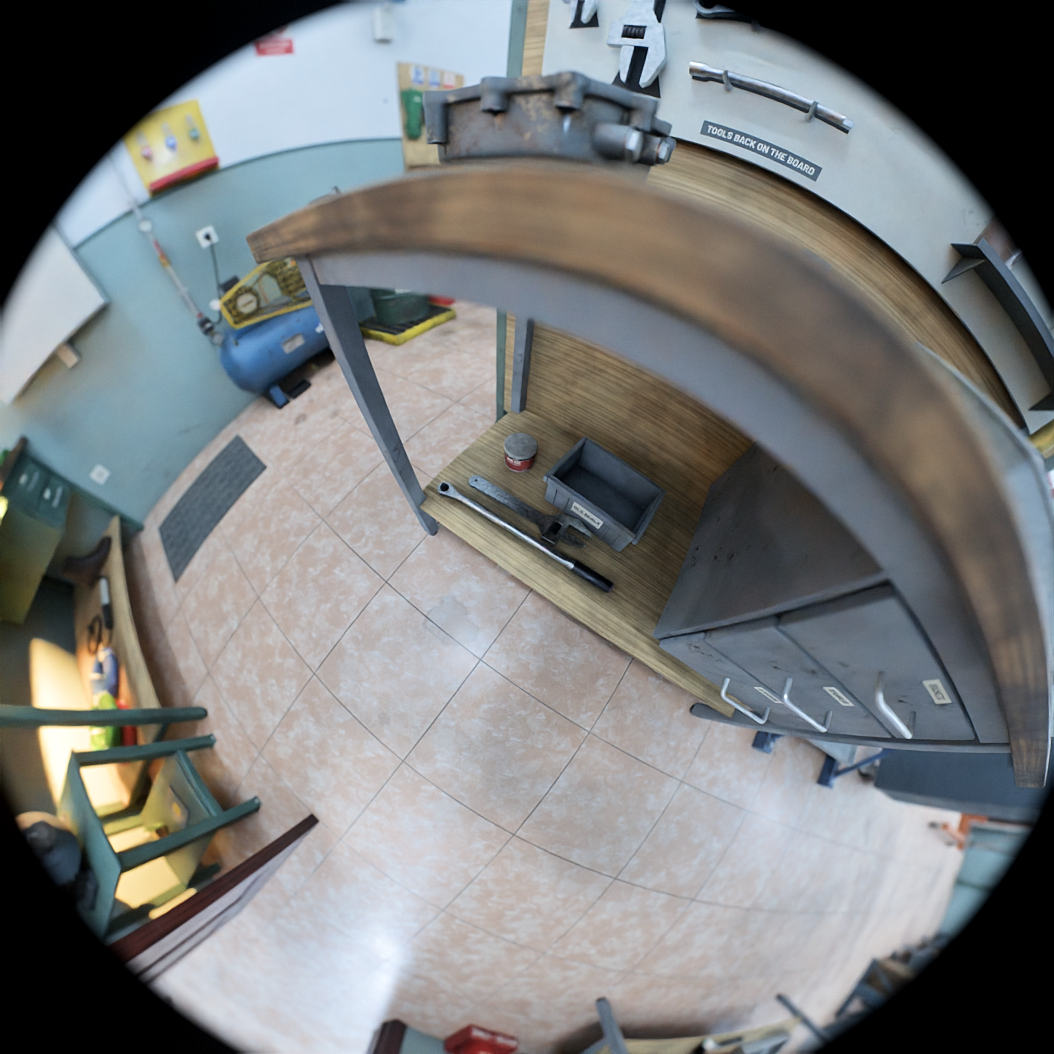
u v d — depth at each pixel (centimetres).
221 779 46.0
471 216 6.9
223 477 91.5
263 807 46.4
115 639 38.5
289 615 73.9
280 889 33.4
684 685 58.4
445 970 29.4
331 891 38.4
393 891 43.0
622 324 11.7
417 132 51.7
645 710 73.3
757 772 63.9
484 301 14.6
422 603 80.9
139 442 59.6
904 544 7.9
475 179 5.4
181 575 71.1
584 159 10.5
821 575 17.2
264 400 114.7
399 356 131.6
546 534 68.8
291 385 120.1
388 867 46.7
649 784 63.8
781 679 27.0
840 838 44.7
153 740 32.0
